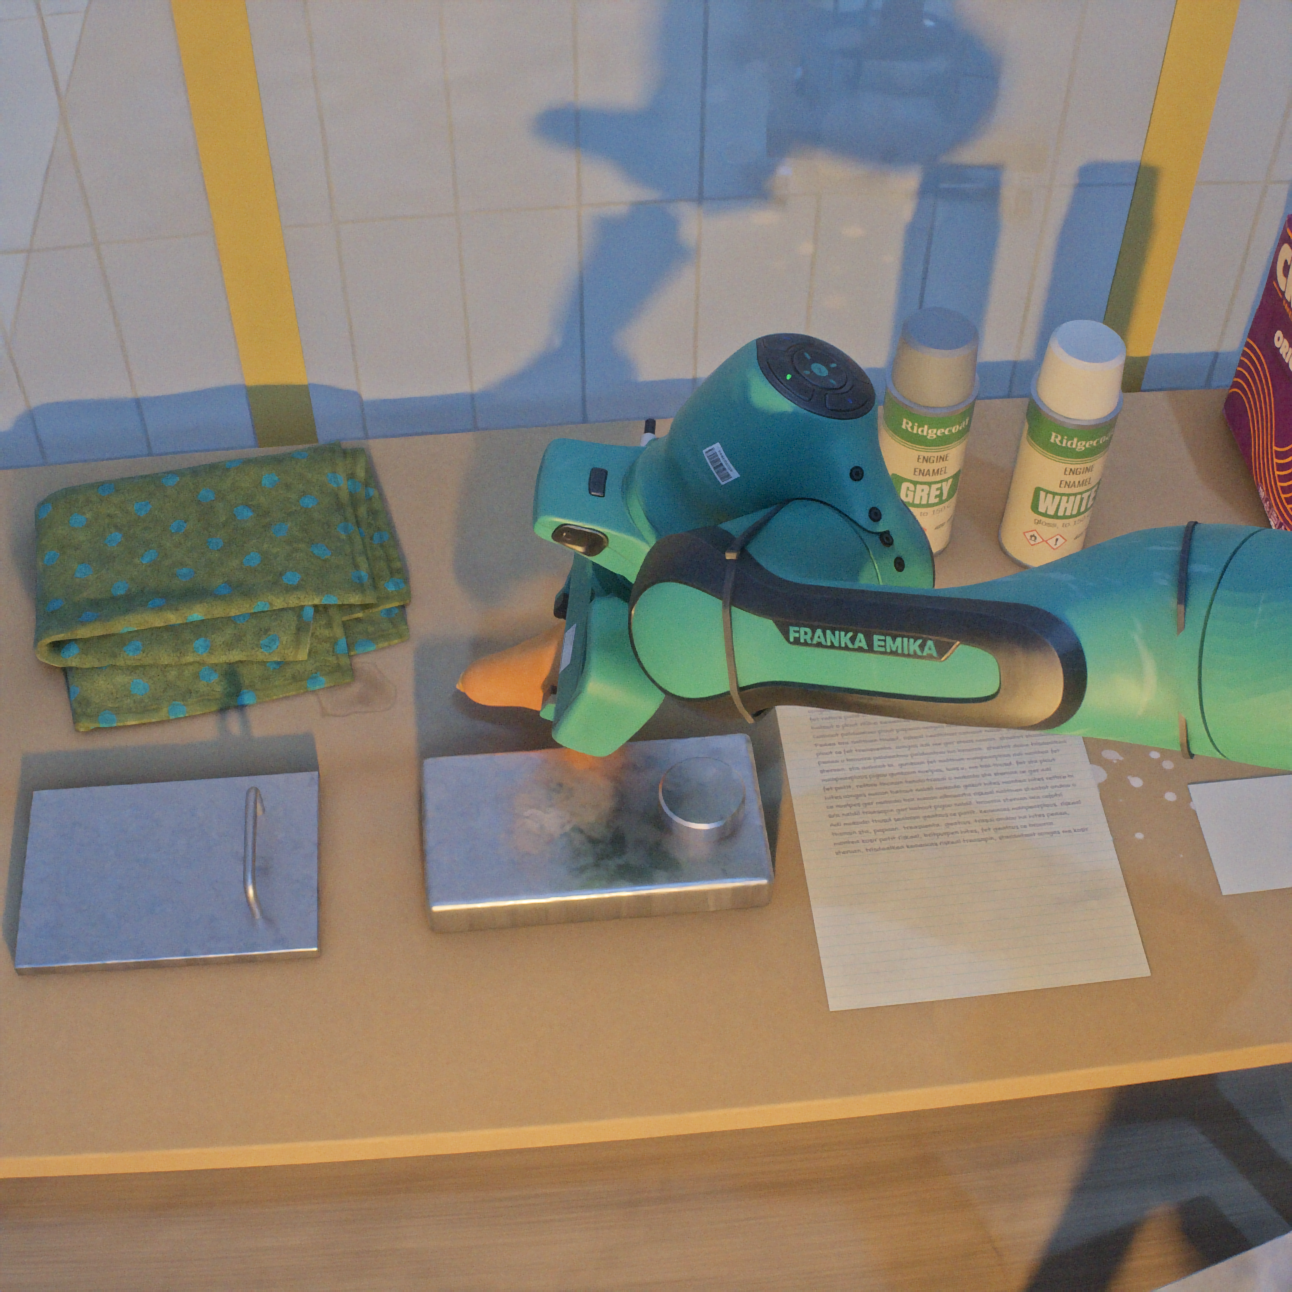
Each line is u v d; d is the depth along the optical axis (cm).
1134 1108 169.6
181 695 126.5
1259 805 122.3
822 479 96.6
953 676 83.3
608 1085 109.1
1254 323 139.0
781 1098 108.7
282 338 142.1
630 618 93.9
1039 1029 111.6
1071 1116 169.2
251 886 112.9
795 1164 166.1
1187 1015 112.2
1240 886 118.2
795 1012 112.4
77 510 133.8
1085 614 80.7
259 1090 108.4
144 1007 111.8
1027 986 113.5
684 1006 112.6
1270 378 136.5
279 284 137.8
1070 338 122.0
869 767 124.2
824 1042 111.1
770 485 98.0
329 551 132.9
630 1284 158.5
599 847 115.9
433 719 126.5
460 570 135.3
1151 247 143.8
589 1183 164.8
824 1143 167.5
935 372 122.0
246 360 143.5
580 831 116.7
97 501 134.4
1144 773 124.1
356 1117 107.5
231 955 113.2
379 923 116.1
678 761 120.2
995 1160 166.3
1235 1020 111.9
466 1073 109.5
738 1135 168.0
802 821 121.4
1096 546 84.3
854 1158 166.5
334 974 113.7
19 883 117.4
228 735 125.4
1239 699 77.3
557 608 121.3
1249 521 139.5
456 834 116.4
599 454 106.6
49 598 129.1
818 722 126.6
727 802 115.8
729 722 126.6
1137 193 139.2
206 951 113.2
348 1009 112.1
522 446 143.5
